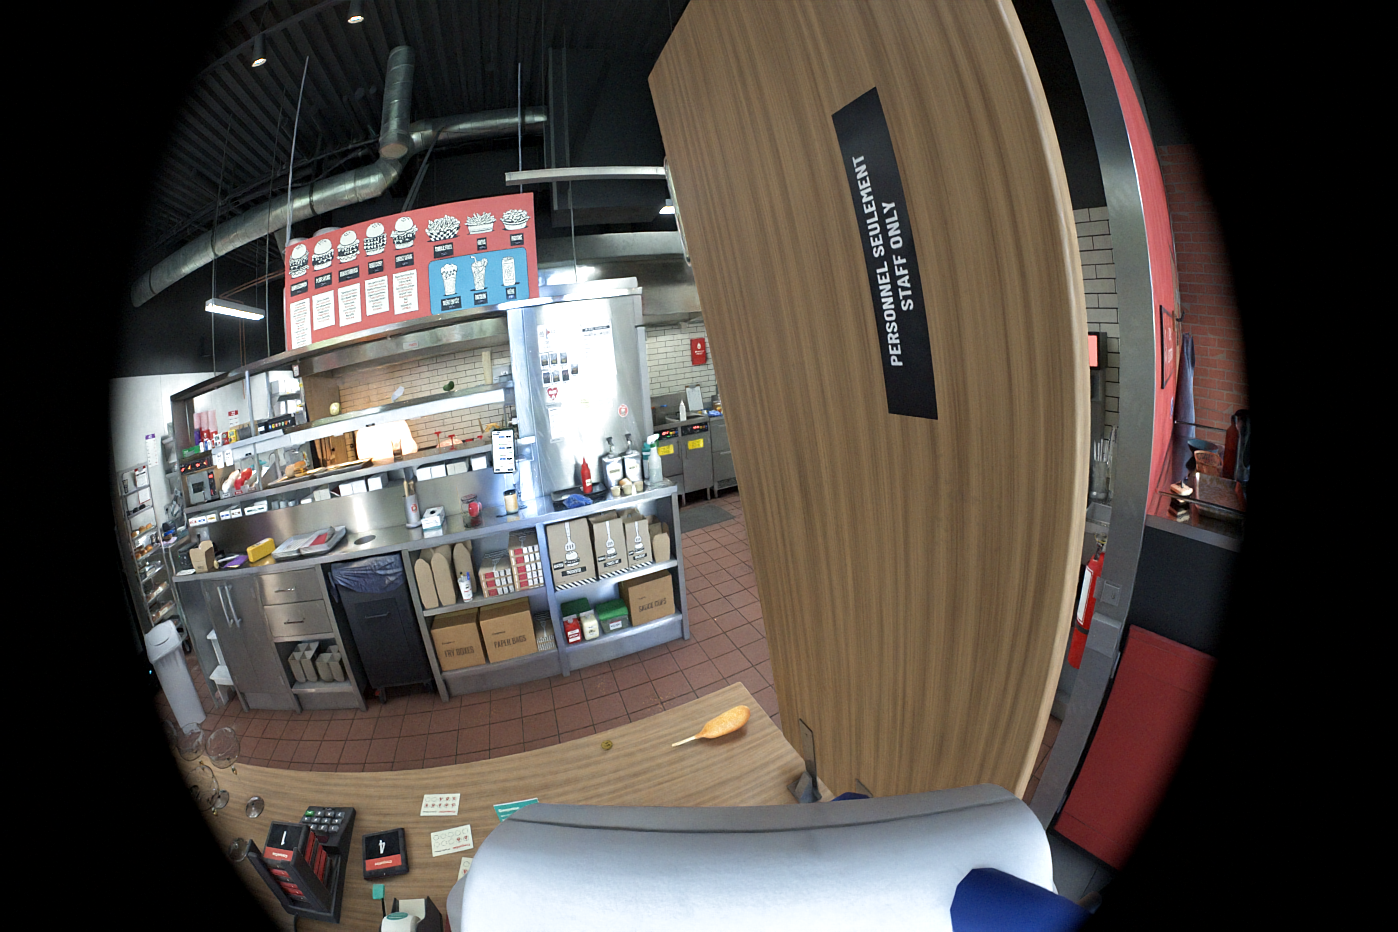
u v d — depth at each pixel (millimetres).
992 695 257
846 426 372
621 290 2754
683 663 2538
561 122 2998
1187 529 532
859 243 296
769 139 349
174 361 2454
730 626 2853
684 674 2438
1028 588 217
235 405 3987
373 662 2062
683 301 4739
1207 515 495
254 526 1923
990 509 242
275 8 1105
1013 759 233
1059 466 184
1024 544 218
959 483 265
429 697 2238
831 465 408
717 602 3172
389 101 2237
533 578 2385
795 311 396
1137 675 631
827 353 370
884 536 357
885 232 269
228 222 2086
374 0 1624
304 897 284
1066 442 177
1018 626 228
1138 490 679
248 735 1425
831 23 236
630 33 2924
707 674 2412
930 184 221
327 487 2199
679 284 4677
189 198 1954
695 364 5955
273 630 1735
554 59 2897
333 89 2213
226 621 1562
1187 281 1572
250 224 2209
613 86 3106
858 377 340
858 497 380
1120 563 733
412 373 4671
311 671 1903
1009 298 194
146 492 1808
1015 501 220
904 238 255
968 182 195
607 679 2449
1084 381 167
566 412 2711
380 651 2078
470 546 2447
